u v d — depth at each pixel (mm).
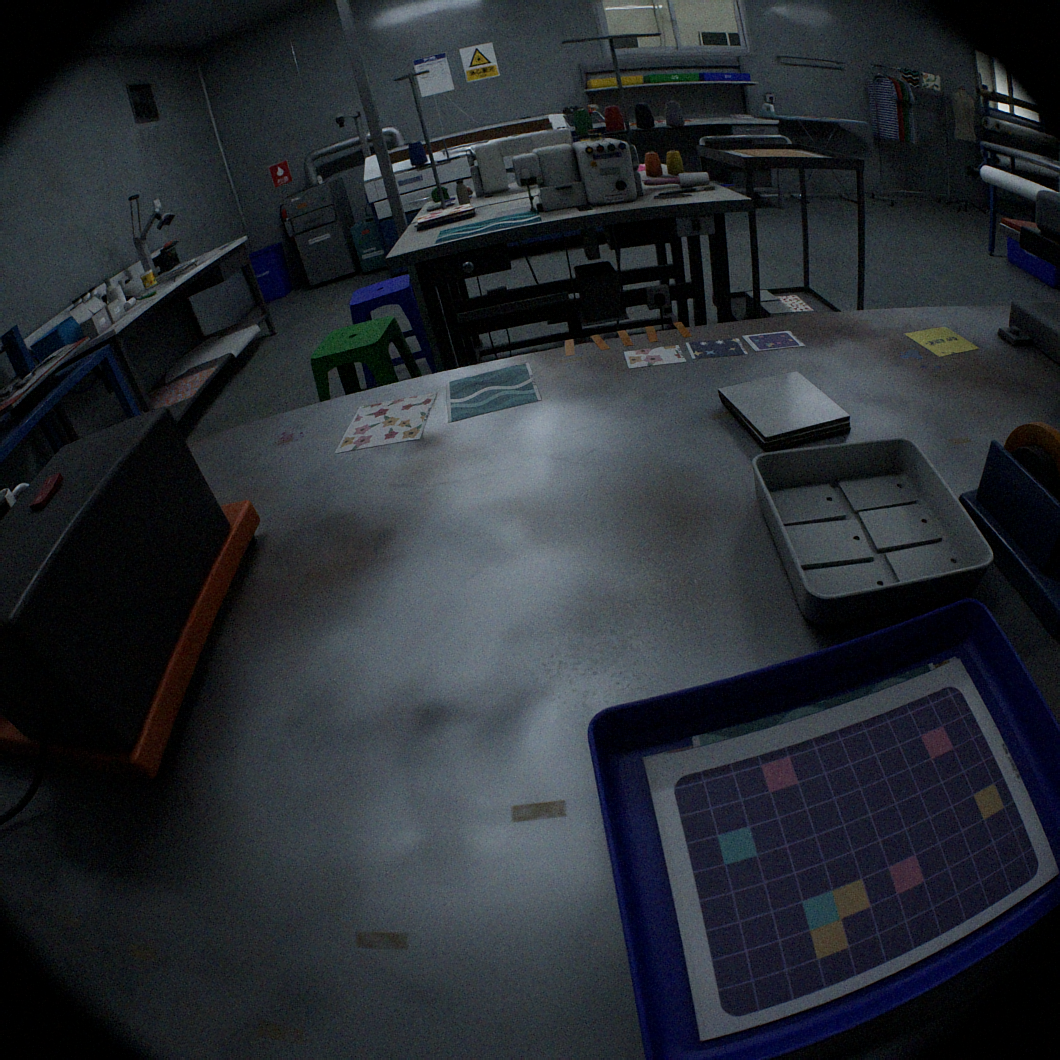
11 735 329
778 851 237
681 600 381
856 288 2737
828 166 1585
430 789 311
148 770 314
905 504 392
